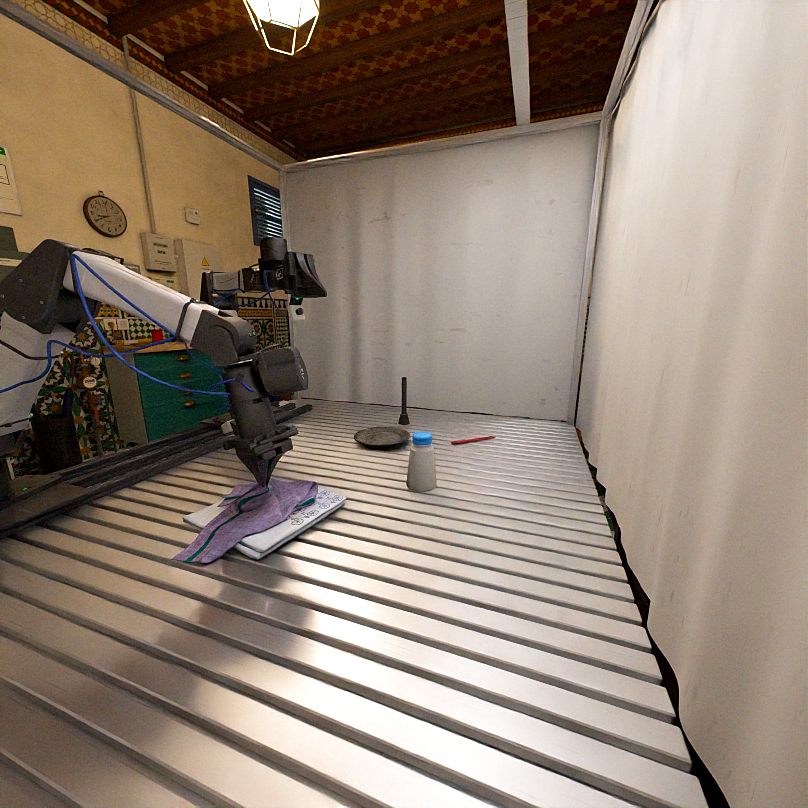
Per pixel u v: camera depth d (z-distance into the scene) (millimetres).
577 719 311
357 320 1361
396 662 364
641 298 569
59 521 609
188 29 2734
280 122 4007
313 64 2990
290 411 1203
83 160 2572
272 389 547
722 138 353
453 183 1153
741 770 248
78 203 2564
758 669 237
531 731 302
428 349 1299
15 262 2201
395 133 4067
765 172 272
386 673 349
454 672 350
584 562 507
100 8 2565
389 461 856
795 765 190
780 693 211
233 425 612
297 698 327
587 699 327
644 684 341
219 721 309
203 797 271
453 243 1190
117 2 2514
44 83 2358
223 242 3686
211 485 735
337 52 2901
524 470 809
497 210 1131
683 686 313
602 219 995
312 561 516
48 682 343
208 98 3409
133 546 542
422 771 285
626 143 781
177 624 417
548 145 1051
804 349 214
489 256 1167
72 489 663
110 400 2848
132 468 807
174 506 654
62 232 2495
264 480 606
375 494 706
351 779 271
